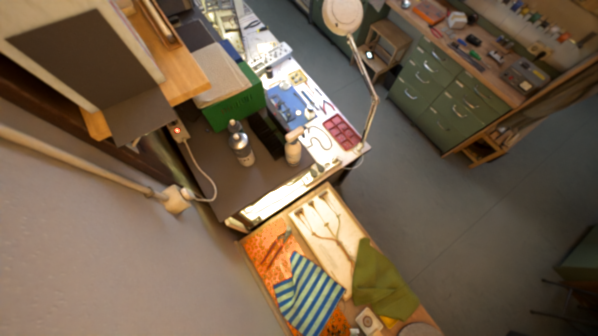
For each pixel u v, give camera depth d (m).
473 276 1.936
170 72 0.483
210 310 0.522
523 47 1.658
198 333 0.428
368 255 1.193
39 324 0.209
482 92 1.682
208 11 1.250
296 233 1.250
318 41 2.930
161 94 0.459
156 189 0.641
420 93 2.147
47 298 0.227
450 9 1.870
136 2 0.562
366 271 1.151
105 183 0.432
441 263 1.966
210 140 0.947
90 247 0.313
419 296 1.864
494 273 1.951
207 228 0.878
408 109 2.379
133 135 0.422
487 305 1.857
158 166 0.680
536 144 2.458
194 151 0.926
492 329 1.794
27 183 0.281
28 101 0.339
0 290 0.197
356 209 2.118
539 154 2.412
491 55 1.685
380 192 2.189
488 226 2.102
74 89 0.384
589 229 2.126
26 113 0.348
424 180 2.253
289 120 1.505
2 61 0.323
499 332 1.788
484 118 1.770
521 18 1.596
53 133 0.378
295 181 1.333
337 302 1.130
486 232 2.081
